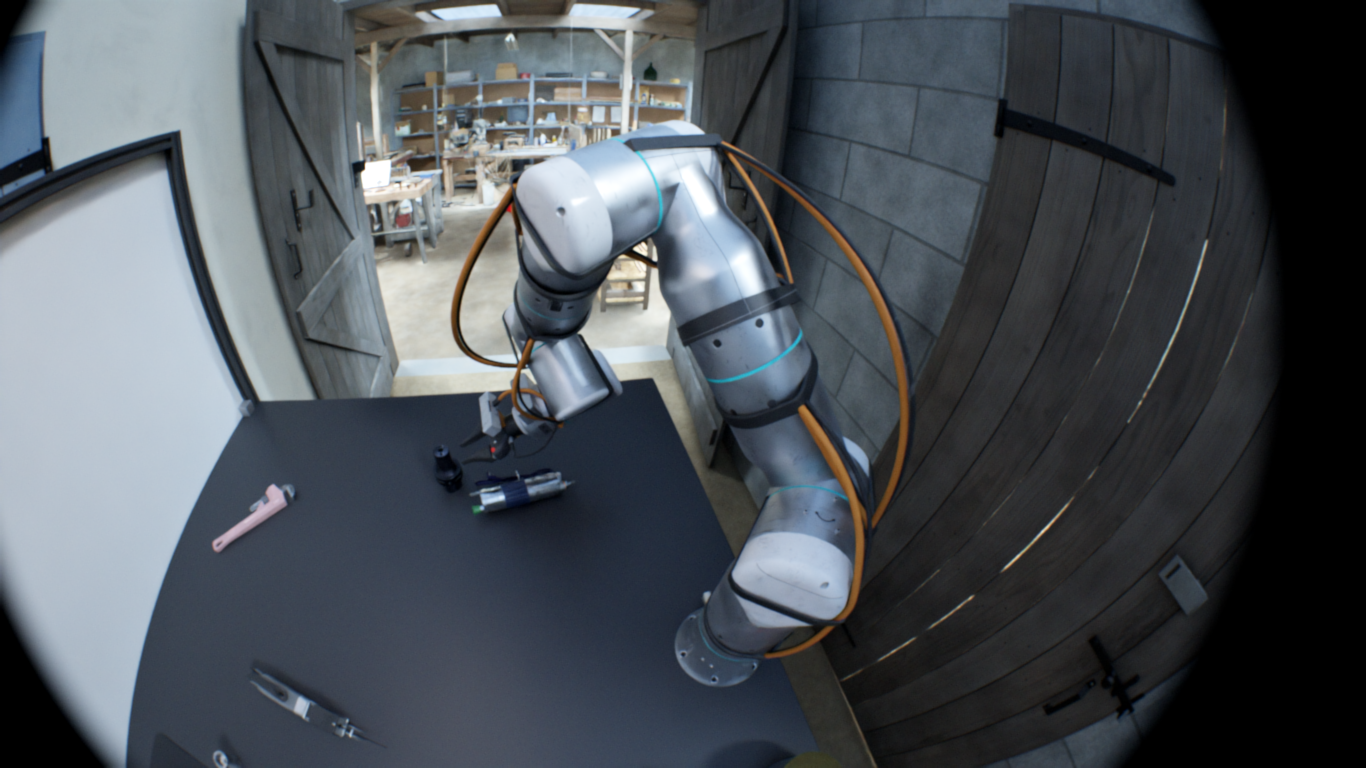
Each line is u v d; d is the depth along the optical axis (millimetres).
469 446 925
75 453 244
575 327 572
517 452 923
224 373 816
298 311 1170
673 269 344
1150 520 192
